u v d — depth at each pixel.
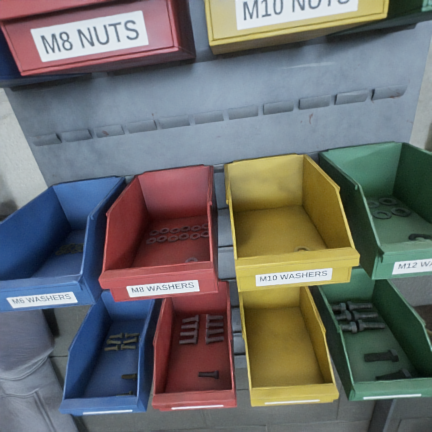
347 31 0.294
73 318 0.643
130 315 0.598
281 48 0.364
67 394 0.435
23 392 0.659
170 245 0.407
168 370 0.491
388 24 0.277
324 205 0.349
